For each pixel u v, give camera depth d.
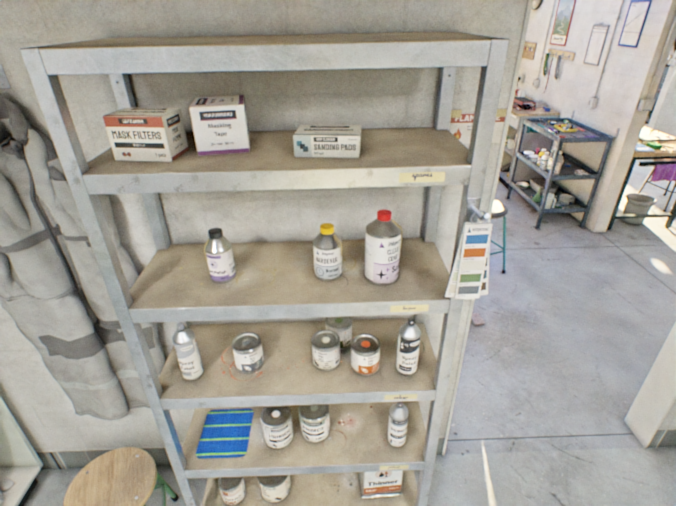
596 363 2.474
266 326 1.505
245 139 0.972
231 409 1.624
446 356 1.169
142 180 0.880
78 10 1.015
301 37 0.921
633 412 2.061
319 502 1.682
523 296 3.060
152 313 1.062
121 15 1.023
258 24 1.041
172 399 1.229
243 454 1.457
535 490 1.829
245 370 1.299
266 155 0.967
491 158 1.238
